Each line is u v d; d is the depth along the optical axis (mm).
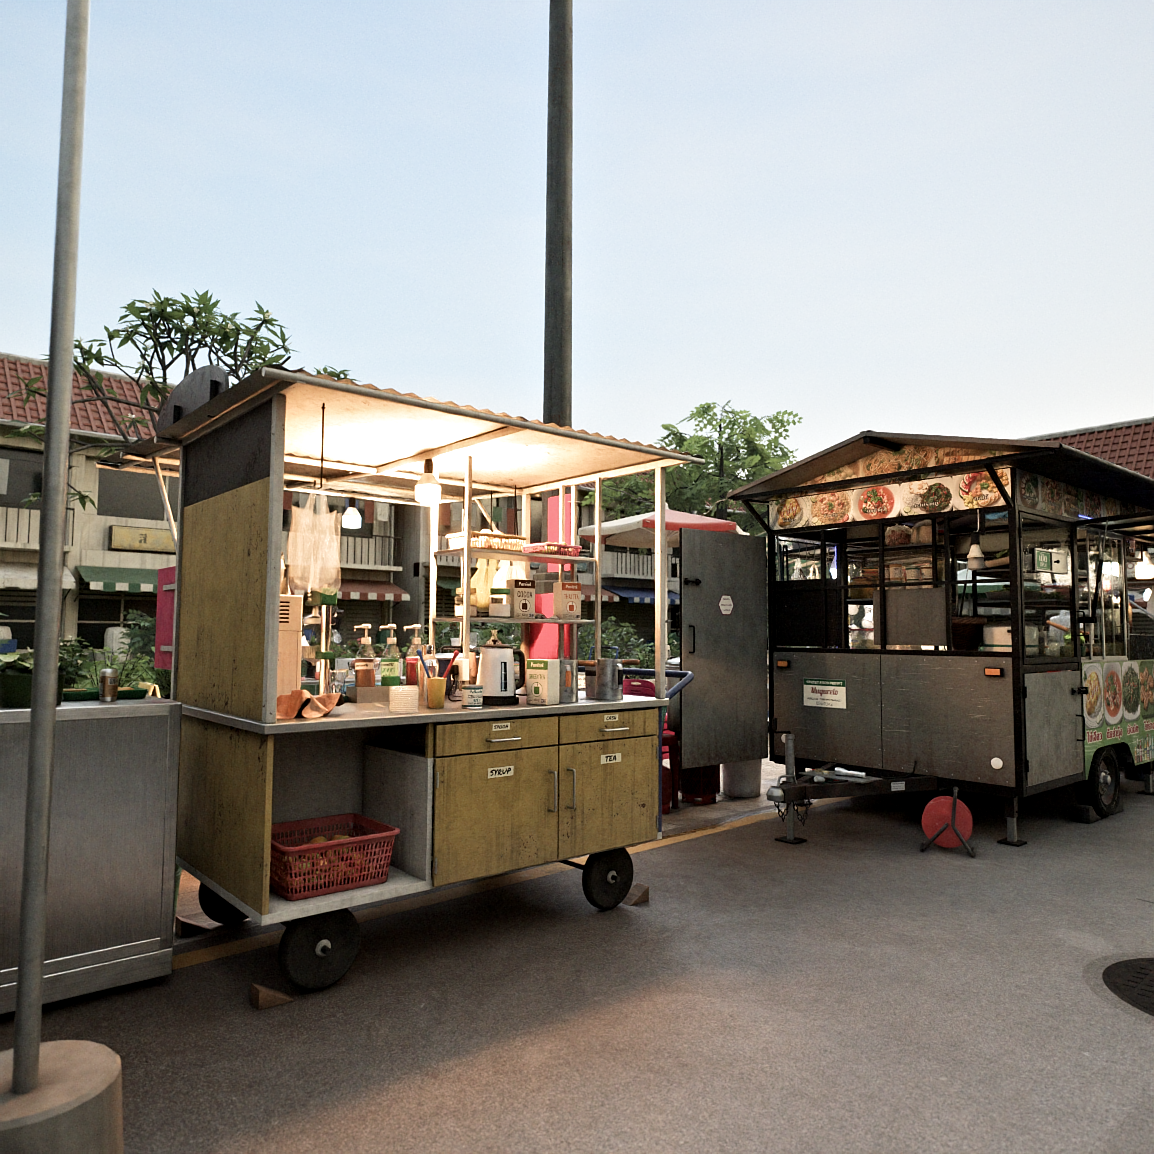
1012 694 4433
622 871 3451
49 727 1619
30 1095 1549
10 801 2410
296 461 3565
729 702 5375
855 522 5181
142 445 3534
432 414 2891
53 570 1634
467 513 3368
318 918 2613
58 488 1646
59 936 2471
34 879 1590
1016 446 4245
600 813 3277
